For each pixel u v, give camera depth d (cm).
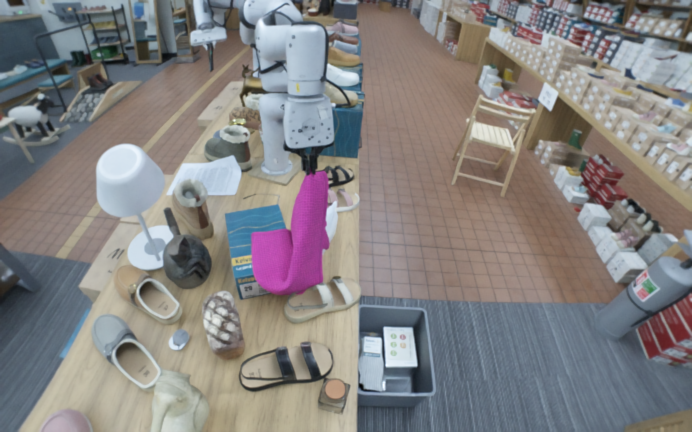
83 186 242.7
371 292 189.5
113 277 88.9
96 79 351.6
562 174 281.8
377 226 230.3
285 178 127.9
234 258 85.2
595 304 187.8
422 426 134.4
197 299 87.0
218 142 129.0
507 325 176.0
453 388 148.4
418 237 225.0
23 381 127.6
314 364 72.0
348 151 141.8
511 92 400.7
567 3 619.2
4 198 224.8
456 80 497.3
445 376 153.2
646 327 165.5
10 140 278.8
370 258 208.5
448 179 279.9
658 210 278.9
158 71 463.0
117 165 72.0
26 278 156.7
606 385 146.7
